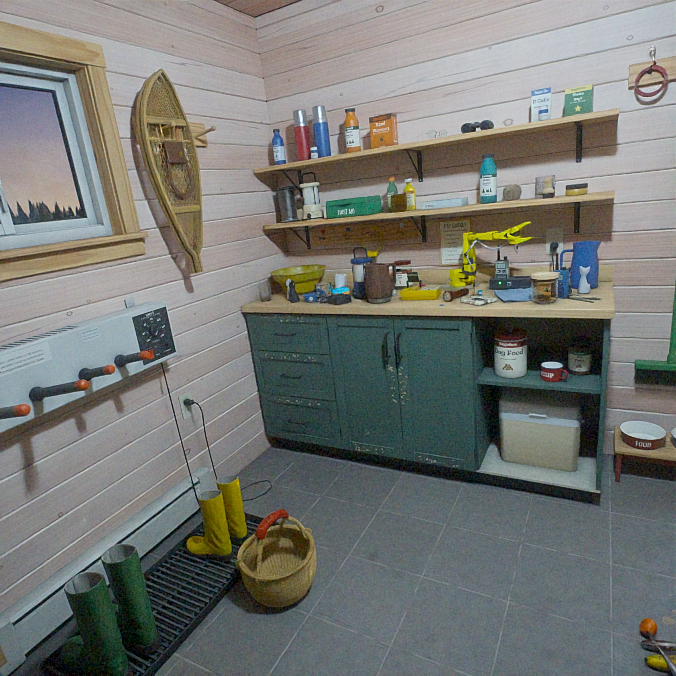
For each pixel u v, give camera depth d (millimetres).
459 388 2074
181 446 2196
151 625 1502
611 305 1723
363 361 2269
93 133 1792
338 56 2374
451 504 2110
